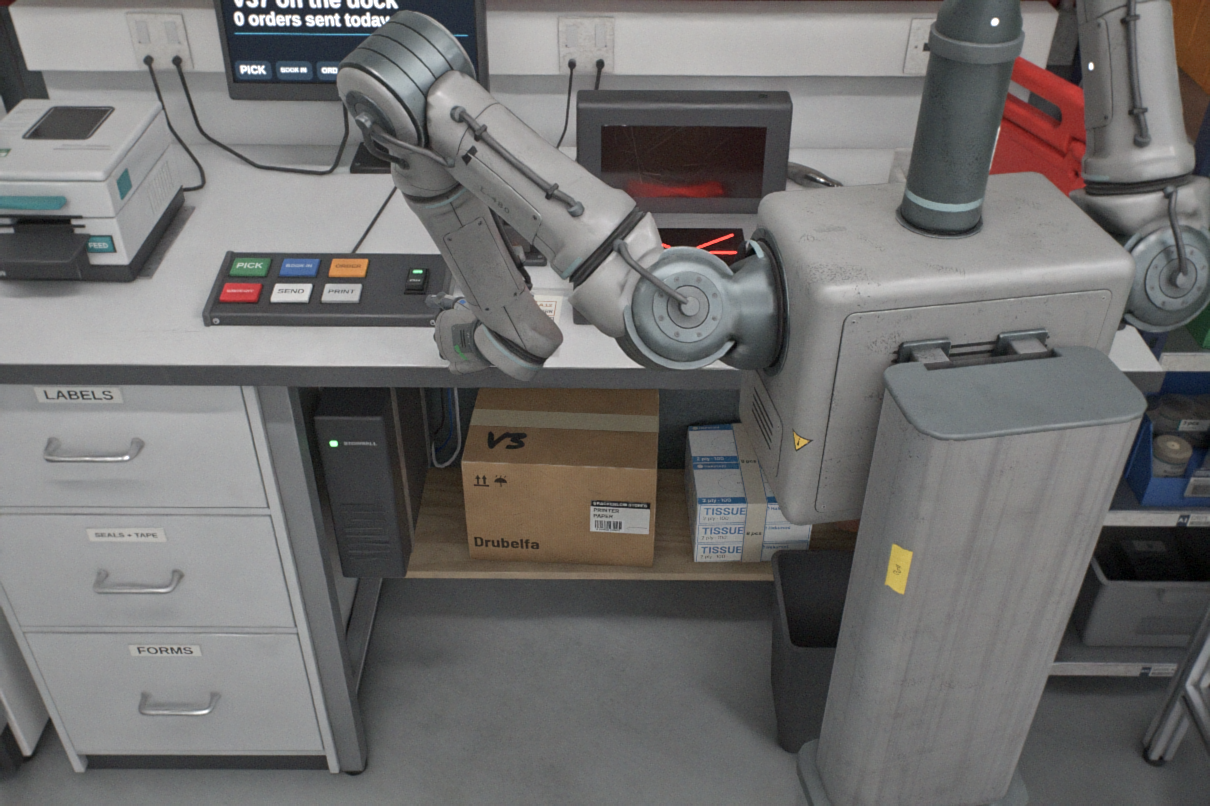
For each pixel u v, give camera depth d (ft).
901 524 2.751
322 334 4.808
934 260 2.823
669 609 7.520
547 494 6.563
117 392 4.829
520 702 6.915
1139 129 3.059
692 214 5.386
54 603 5.615
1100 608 6.474
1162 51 3.057
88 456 4.905
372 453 5.337
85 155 4.930
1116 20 3.058
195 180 5.959
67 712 6.119
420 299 4.895
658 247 2.965
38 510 5.255
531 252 5.291
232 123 6.236
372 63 2.925
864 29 5.770
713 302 2.947
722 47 5.829
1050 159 4.758
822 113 6.176
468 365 4.336
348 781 6.475
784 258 2.946
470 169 3.007
